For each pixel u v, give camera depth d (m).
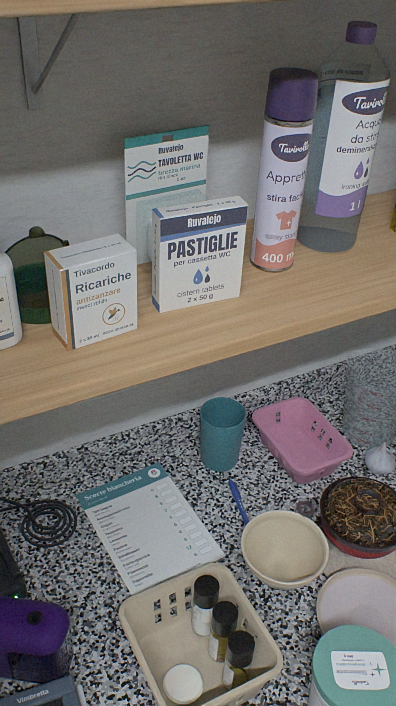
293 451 1.169
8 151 0.767
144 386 1.081
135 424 1.121
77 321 0.705
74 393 0.682
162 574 0.971
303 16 0.843
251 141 0.912
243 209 0.746
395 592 0.936
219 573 0.895
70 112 0.775
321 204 0.867
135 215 0.824
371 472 1.143
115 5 0.489
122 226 0.893
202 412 1.103
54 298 0.702
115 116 0.803
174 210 0.726
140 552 0.998
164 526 1.037
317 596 0.954
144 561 0.986
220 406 1.127
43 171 0.800
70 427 1.056
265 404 1.224
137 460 1.141
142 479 1.108
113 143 0.821
